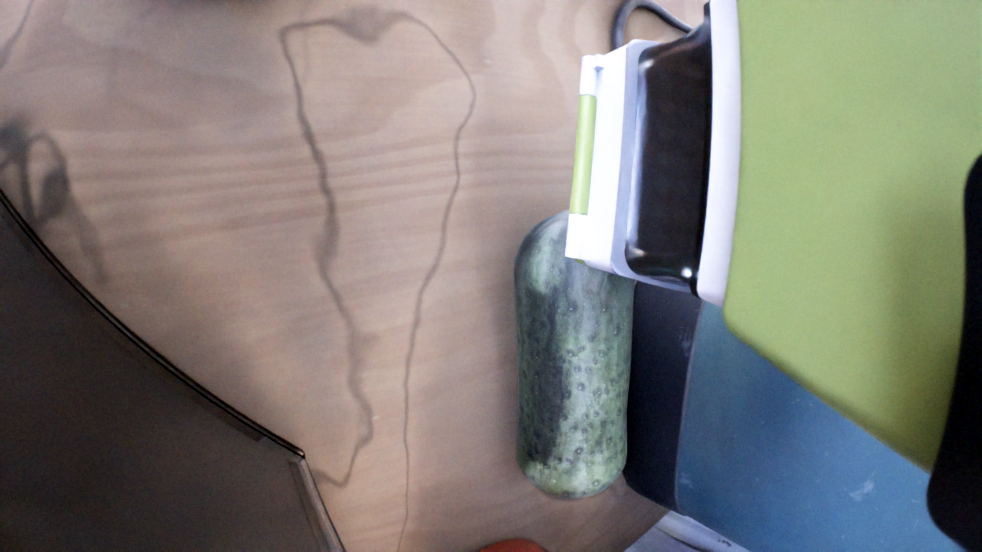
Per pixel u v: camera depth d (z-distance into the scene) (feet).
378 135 0.501
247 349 0.426
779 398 0.524
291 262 0.452
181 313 0.378
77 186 0.290
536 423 0.578
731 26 0.214
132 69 0.311
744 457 0.573
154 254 0.355
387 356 0.533
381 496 0.537
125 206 0.330
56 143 0.265
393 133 0.512
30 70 0.221
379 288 0.520
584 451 0.551
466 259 0.592
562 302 0.535
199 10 0.345
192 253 0.382
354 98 0.477
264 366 0.439
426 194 0.547
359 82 0.477
